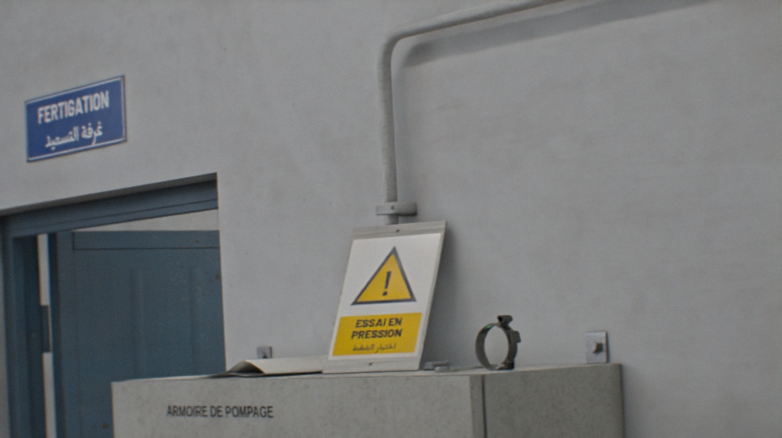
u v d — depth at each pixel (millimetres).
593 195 2338
